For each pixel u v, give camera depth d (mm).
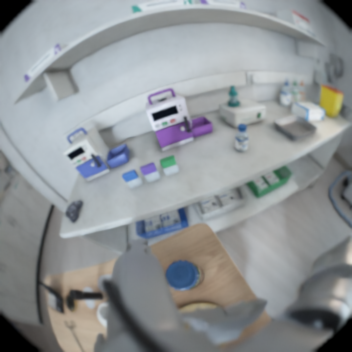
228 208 848
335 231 614
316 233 728
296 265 646
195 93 631
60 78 349
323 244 622
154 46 452
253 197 907
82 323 162
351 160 781
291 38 384
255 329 121
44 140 583
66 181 846
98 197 485
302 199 1008
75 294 172
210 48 497
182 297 235
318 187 999
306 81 609
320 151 805
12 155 487
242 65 579
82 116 594
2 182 1082
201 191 391
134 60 482
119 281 55
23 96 253
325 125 436
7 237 662
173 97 484
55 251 1243
